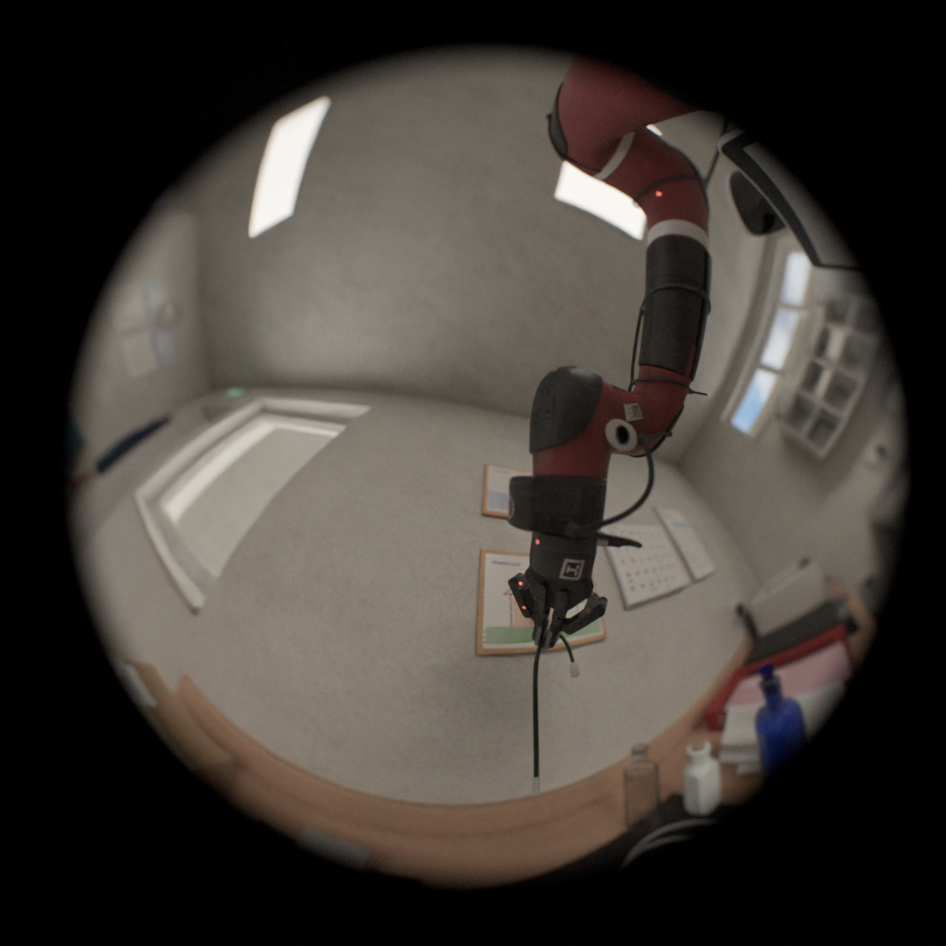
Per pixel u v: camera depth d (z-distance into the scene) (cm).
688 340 11.0
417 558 39.6
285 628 16.5
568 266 64.3
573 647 28.0
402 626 27.0
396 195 31.7
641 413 16.3
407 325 89.2
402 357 101.7
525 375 109.2
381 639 23.7
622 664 23.2
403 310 83.0
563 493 15.7
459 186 32.5
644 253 46.3
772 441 42.9
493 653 25.5
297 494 41.2
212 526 42.8
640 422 16.4
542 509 15.9
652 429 16.7
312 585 26.0
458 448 79.0
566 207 38.4
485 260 66.0
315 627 20.0
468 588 36.8
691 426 117.9
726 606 29.0
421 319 87.5
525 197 37.2
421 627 27.9
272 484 106.2
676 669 17.9
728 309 43.9
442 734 11.8
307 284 57.8
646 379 17.4
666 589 38.5
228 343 58.5
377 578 33.1
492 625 30.1
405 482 57.4
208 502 41.5
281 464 115.9
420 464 65.8
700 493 113.2
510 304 82.5
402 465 63.3
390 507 48.7
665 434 16.0
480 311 85.6
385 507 48.2
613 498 74.8
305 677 11.6
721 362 73.9
